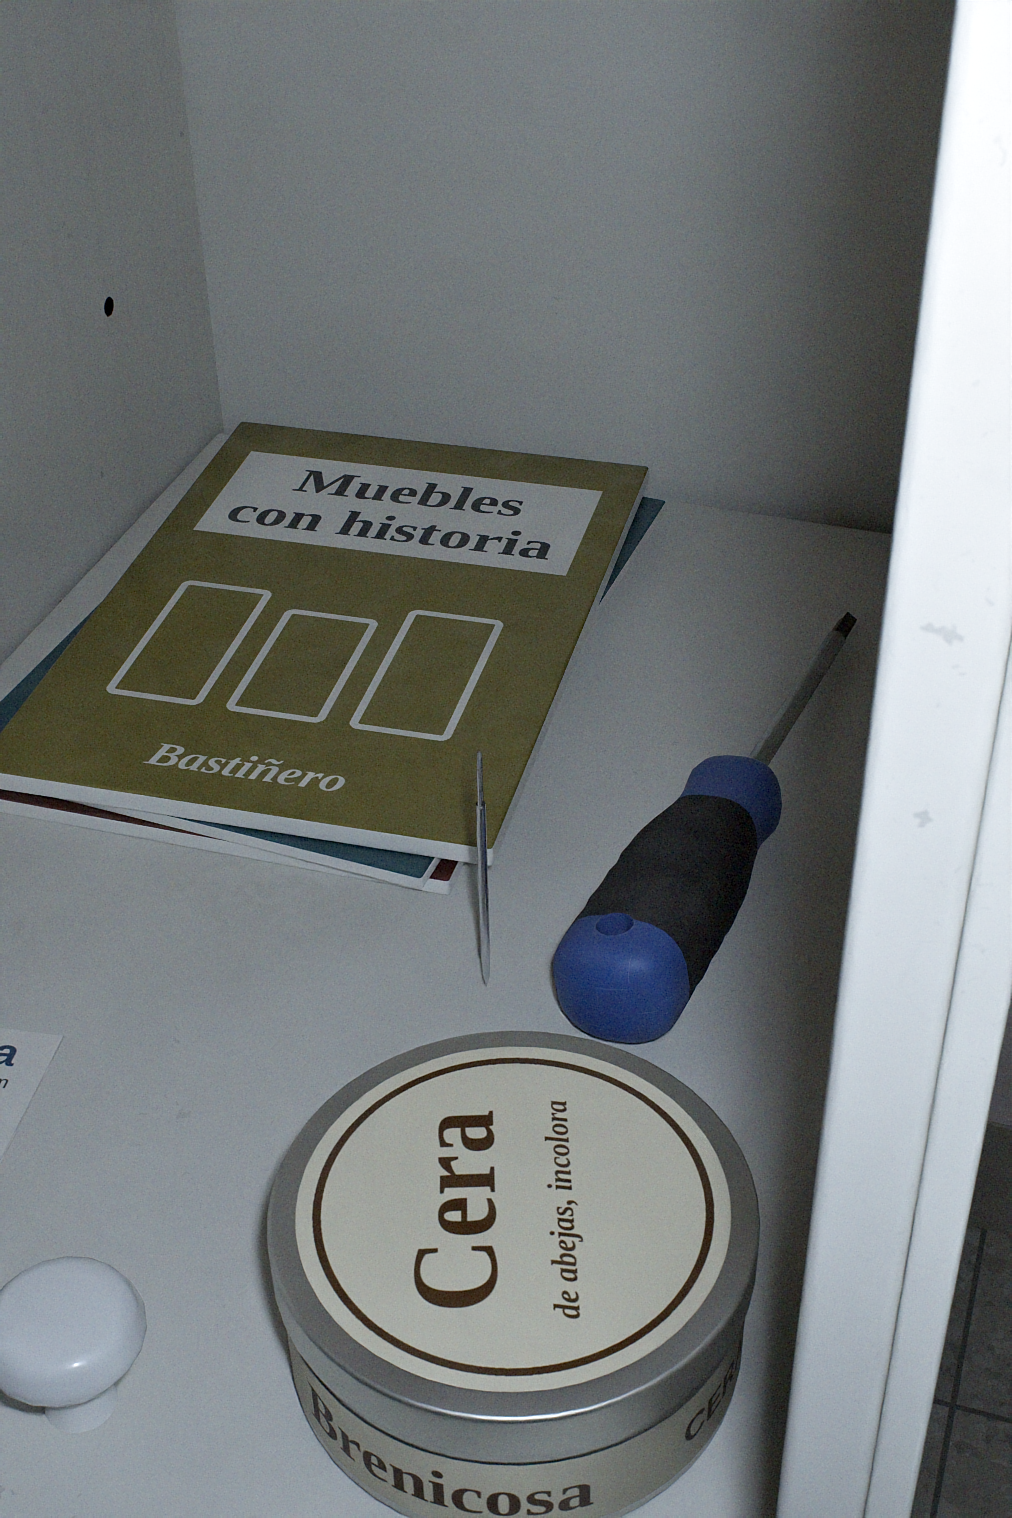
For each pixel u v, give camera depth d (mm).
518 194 652
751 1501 383
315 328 708
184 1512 383
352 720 560
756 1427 396
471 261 672
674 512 684
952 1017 208
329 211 678
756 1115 462
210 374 728
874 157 606
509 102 634
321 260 690
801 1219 438
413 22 628
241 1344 414
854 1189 228
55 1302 384
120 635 596
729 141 618
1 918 522
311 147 666
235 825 533
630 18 605
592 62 617
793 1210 440
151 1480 389
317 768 542
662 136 624
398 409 717
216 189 687
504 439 710
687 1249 378
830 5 584
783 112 607
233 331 720
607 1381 355
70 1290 387
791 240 631
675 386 675
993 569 175
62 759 547
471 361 695
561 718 589
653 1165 395
